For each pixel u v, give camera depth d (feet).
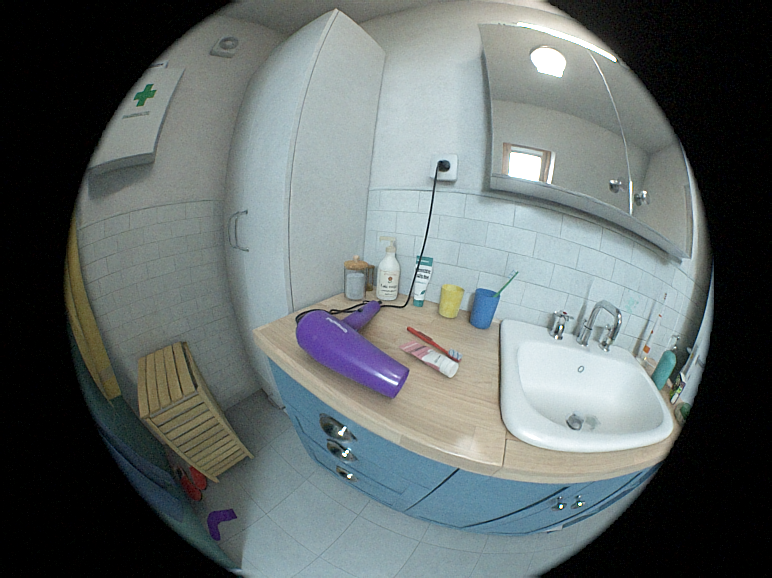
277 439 2.387
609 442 0.275
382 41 1.319
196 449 1.007
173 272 1.623
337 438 0.960
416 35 1.099
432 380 0.978
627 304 0.951
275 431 2.531
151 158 0.699
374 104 1.693
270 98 1.118
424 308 1.909
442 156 1.553
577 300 1.309
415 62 1.336
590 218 1.065
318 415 1.152
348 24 0.708
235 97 1.408
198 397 1.239
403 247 2.118
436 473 0.738
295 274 1.544
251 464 1.729
